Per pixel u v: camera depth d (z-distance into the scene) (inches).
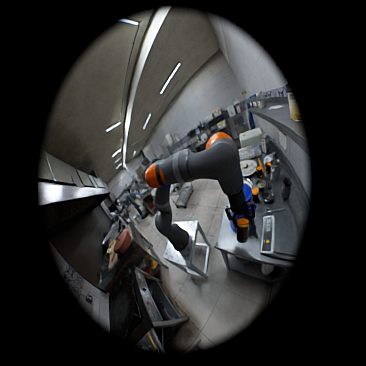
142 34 16.81
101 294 16.80
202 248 48.54
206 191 92.09
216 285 26.20
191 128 146.68
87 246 31.59
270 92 10.80
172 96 121.48
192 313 20.09
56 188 9.04
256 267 16.49
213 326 11.14
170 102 139.32
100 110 45.76
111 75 29.36
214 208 67.64
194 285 32.30
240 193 9.15
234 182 8.81
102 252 43.67
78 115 28.44
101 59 15.44
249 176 24.89
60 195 10.20
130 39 16.23
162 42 22.65
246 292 14.69
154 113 139.87
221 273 29.46
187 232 34.20
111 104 51.69
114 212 137.73
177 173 13.73
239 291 17.18
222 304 17.34
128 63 30.55
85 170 83.90
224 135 8.77
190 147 168.09
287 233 5.27
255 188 17.89
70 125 26.09
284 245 4.82
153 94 86.37
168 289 36.47
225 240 17.85
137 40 19.00
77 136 38.99
